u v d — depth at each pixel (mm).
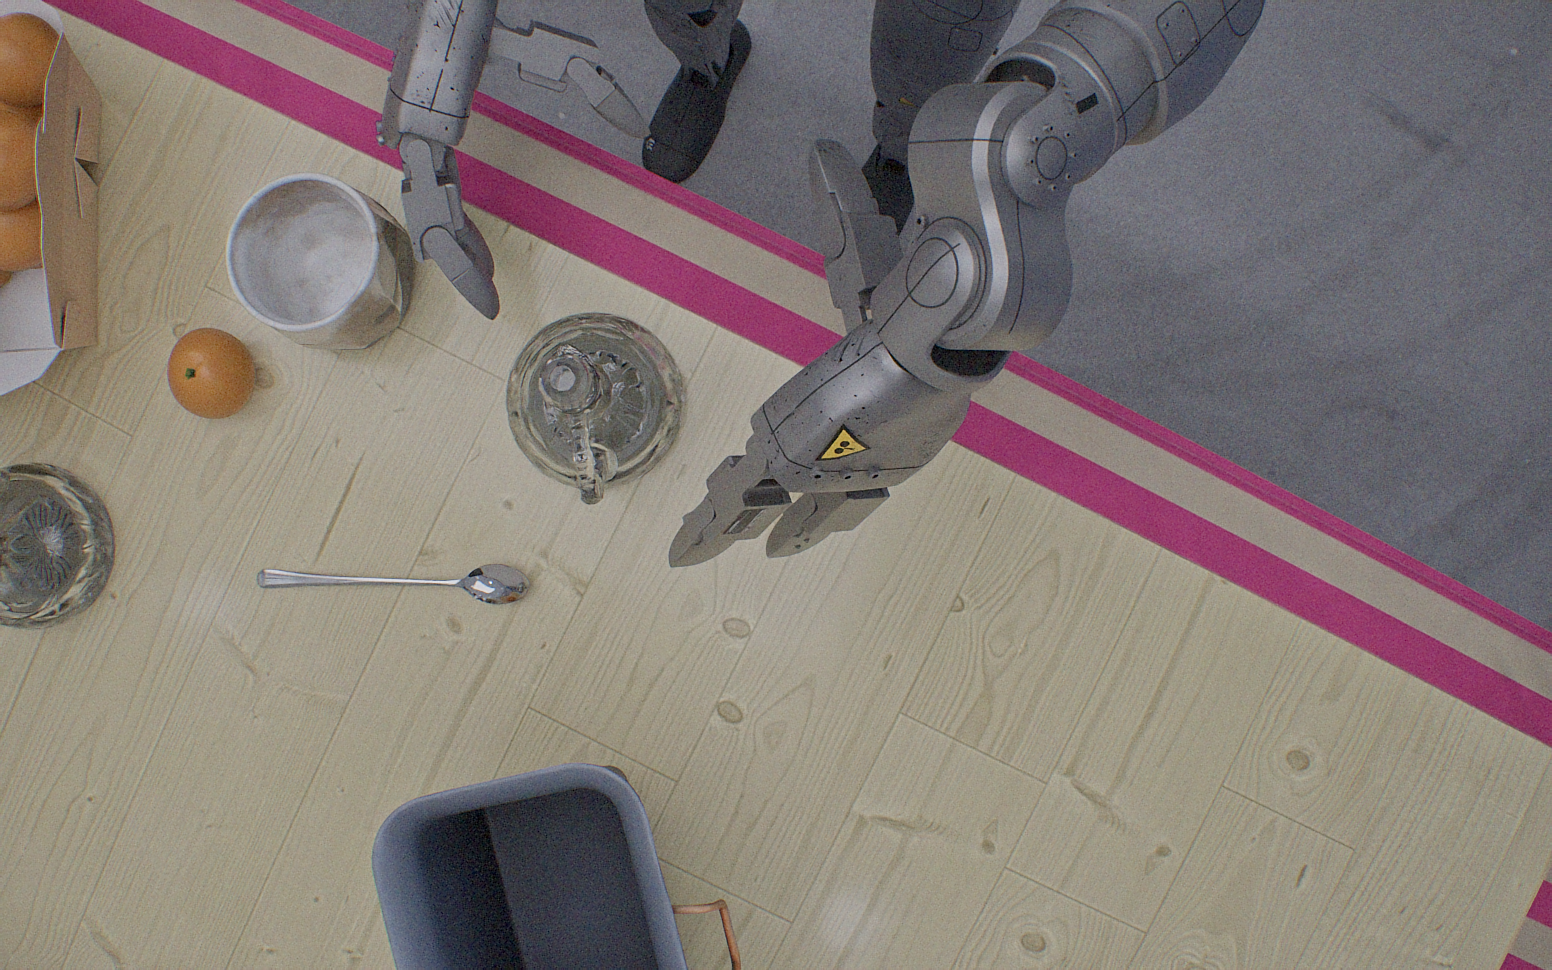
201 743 772
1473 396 1574
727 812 770
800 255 784
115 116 785
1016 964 767
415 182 650
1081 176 526
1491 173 1583
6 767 771
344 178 783
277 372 779
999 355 569
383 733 772
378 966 767
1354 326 1577
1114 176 1583
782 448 578
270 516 776
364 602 774
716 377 779
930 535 775
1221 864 769
